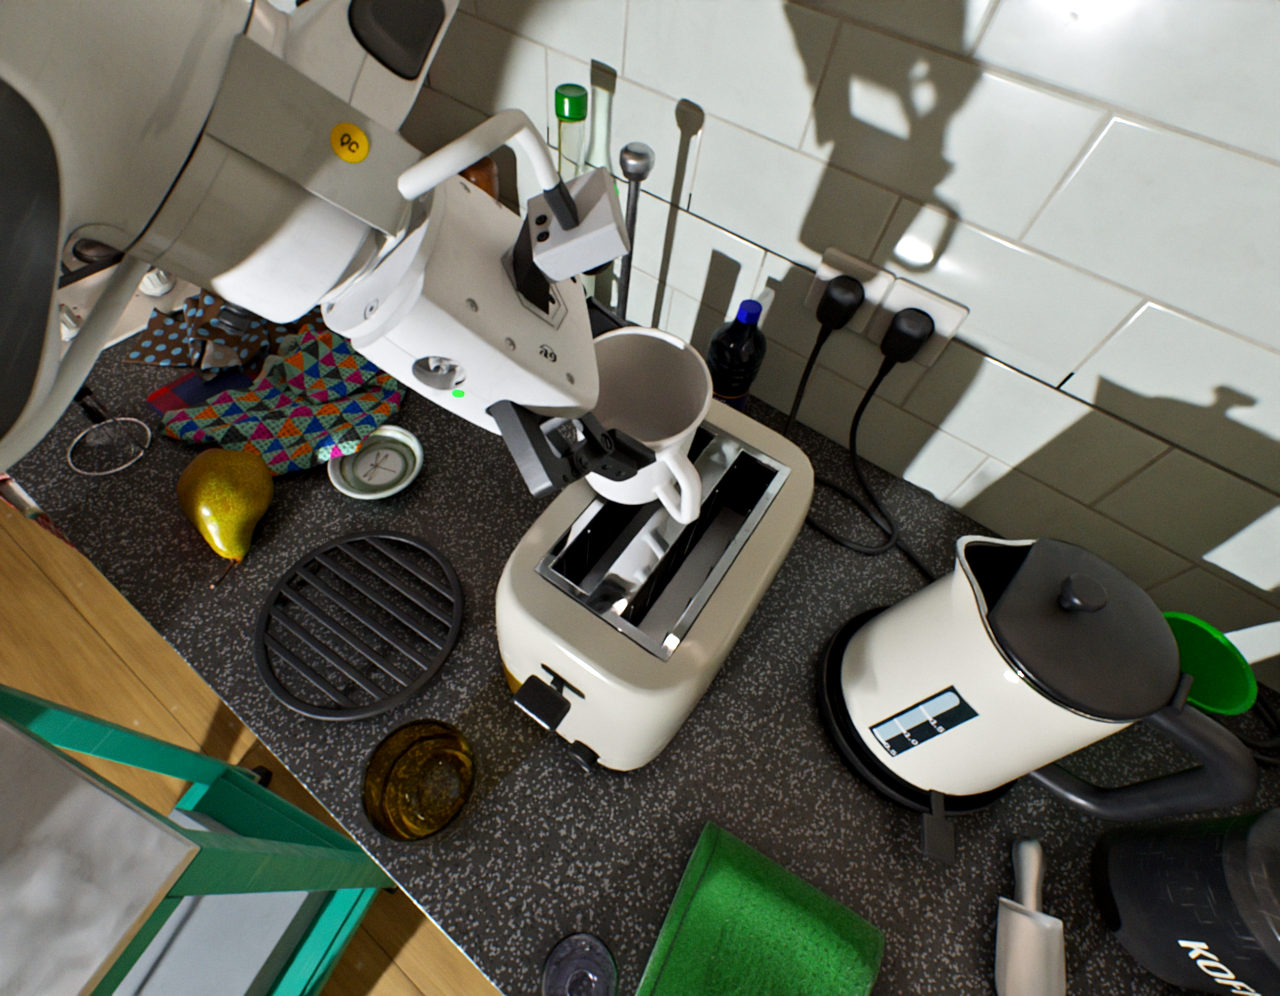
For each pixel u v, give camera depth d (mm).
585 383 264
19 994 416
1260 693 570
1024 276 482
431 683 519
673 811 478
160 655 1375
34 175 129
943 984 429
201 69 146
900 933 444
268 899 886
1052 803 505
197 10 146
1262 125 354
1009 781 449
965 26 406
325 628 539
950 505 677
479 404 247
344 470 623
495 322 226
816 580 609
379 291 212
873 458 701
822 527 638
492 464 658
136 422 648
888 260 541
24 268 131
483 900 435
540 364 242
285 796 1236
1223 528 515
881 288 552
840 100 481
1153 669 345
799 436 719
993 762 406
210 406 653
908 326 539
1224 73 350
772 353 692
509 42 635
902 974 430
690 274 690
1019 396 548
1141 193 406
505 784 479
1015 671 349
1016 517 634
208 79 148
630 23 544
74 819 476
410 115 805
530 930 427
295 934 911
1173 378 465
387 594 562
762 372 720
